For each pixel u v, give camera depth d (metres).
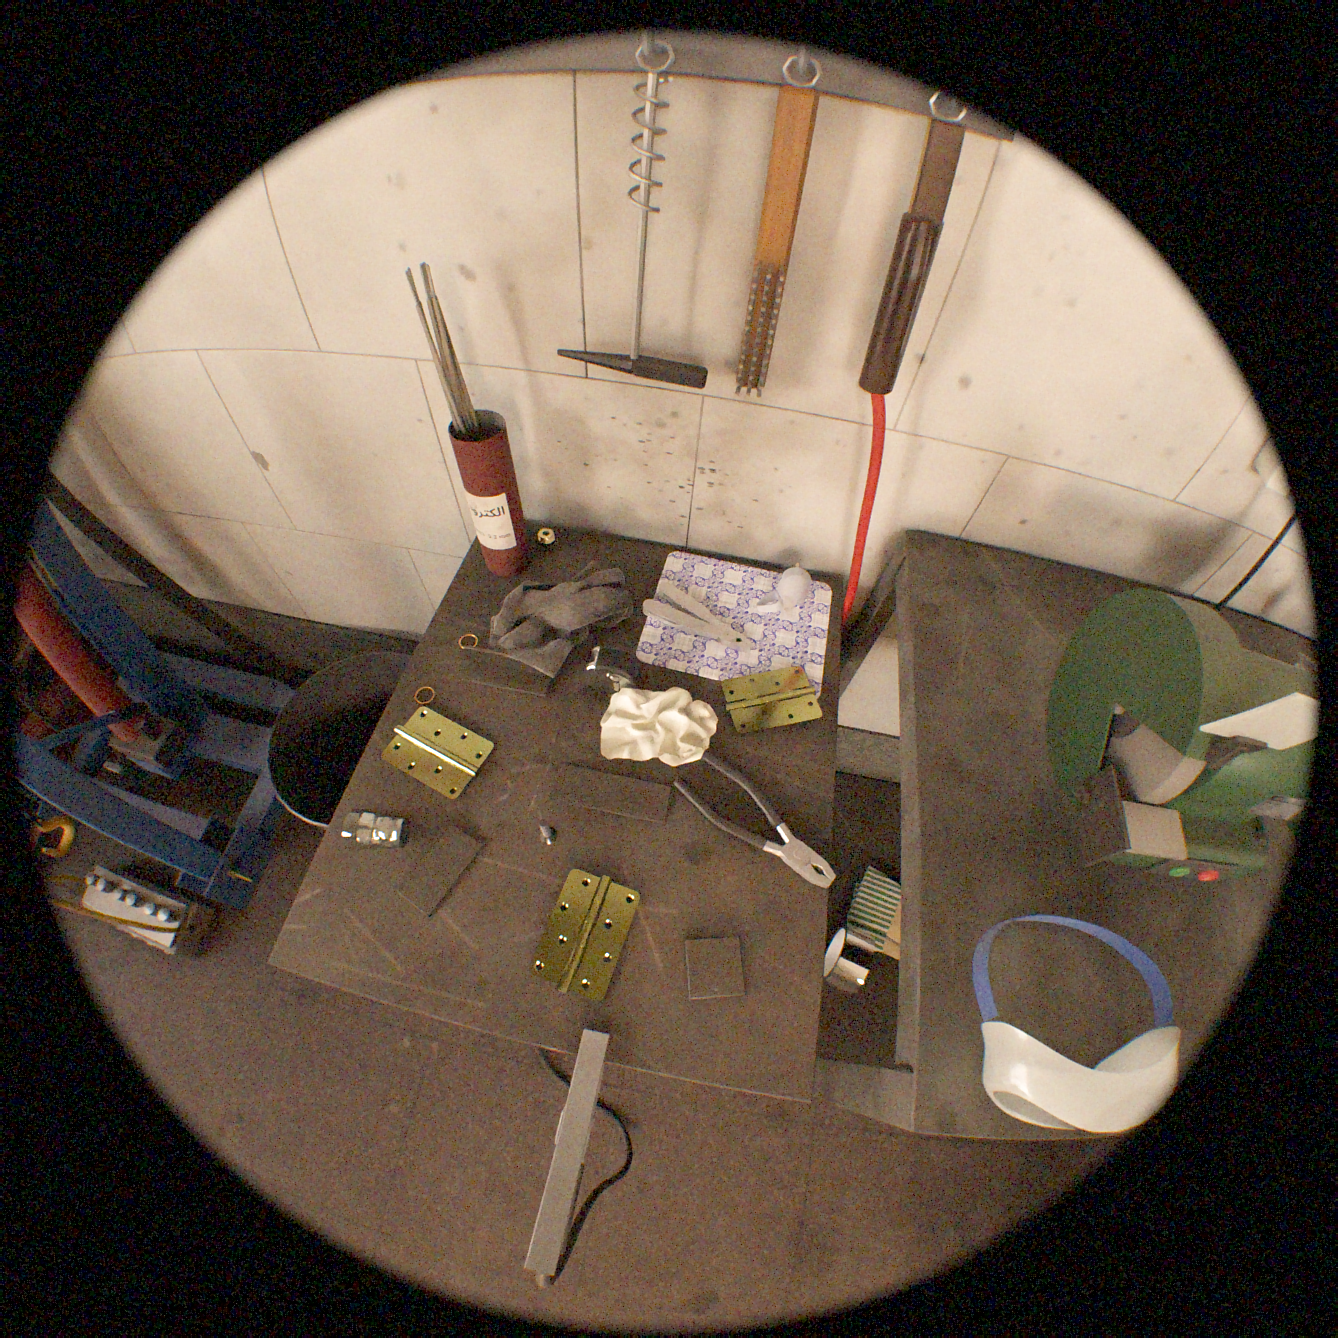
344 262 0.521
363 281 0.537
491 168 0.433
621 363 0.514
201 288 0.553
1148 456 0.524
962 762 0.507
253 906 1.216
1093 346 0.454
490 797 0.572
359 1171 0.962
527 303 0.536
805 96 0.317
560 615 0.652
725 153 0.400
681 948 0.506
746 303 0.500
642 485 0.706
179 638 1.372
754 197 0.424
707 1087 1.091
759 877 0.543
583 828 0.560
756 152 0.395
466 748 0.593
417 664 0.650
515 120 0.397
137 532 1.006
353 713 1.155
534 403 0.635
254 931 1.188
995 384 0.510
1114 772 0.365
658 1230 0.949
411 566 0.938
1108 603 0.411
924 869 0.454
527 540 0.710
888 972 1.024
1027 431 0.540
